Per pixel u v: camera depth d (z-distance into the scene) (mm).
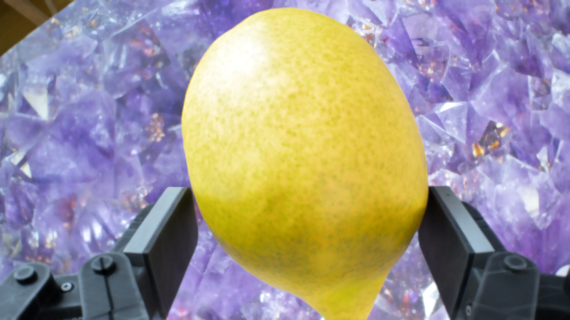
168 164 377
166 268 94
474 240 82
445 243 94
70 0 1167
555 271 375
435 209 102
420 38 397
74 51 387
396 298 369
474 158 385
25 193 370
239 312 365
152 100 383
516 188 383
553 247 378
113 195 373
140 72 386
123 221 370
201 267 368
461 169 383
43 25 389
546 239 378
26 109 379
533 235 378
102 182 374
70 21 390
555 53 401
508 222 379
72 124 379
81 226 369
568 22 406
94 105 381
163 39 390
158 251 89
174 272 100
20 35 1151
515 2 406
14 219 367
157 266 88
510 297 63
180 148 379
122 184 374
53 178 373
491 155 386
